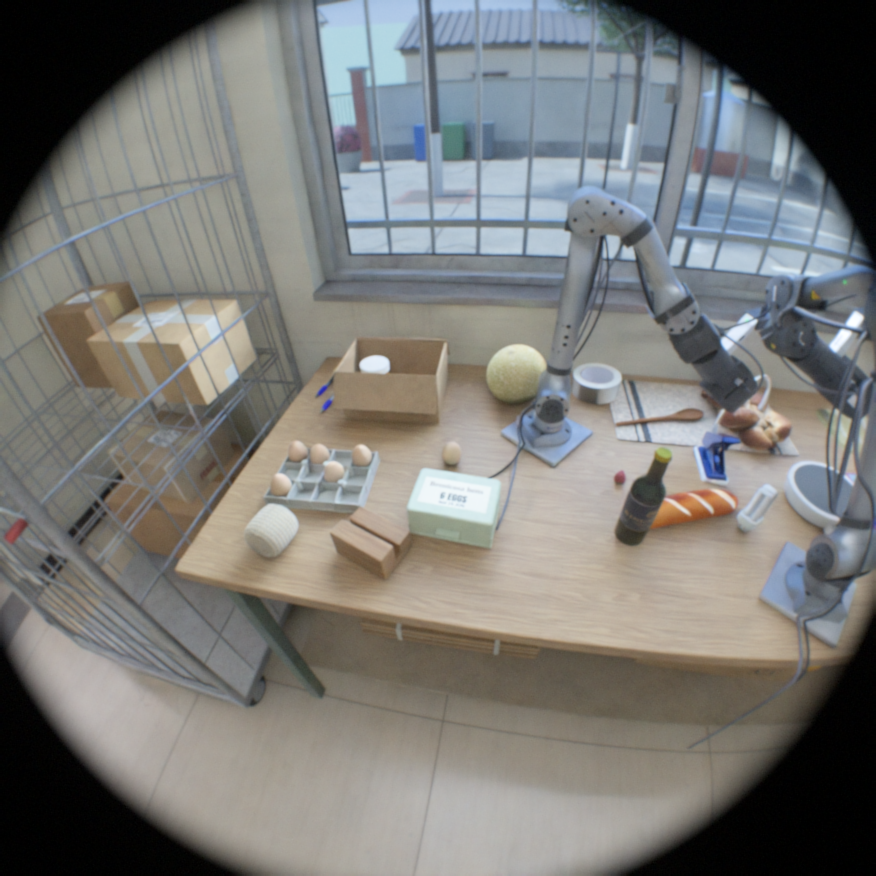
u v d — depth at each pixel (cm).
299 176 98.0
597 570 66.5
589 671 106.3
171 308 103.8
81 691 122.9
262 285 115.0
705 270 96.8
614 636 58.1
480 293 104.9
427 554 70.7
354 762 110.1
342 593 66.0
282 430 98.8
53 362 153.6
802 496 69.6
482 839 94.1
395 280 114.5
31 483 147.9
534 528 73.6
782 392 100.2
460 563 69.1
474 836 94.8
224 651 120.1
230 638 123.3
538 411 82.5
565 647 59.4
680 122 77.5
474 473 84.6
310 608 147.8
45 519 54.1
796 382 101.0
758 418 83.5
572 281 67.4
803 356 61.9
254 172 94.4
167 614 129.6
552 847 91.0
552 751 109.5
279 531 68.6
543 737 112.6
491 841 93.6
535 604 62.9
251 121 86.5
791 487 71.8
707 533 70.1
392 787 105.0
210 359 97.9
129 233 105.2
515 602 63.3
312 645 116.0
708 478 78.6
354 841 94.7
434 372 107.5
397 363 107.6
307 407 105.4
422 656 112.5
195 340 84.1
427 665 110.5
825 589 53.6
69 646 135.5
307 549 72.8
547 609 62.1
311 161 97.3
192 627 126.1
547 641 59.0
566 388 80.5
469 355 117.1
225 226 104.9
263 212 100.8
